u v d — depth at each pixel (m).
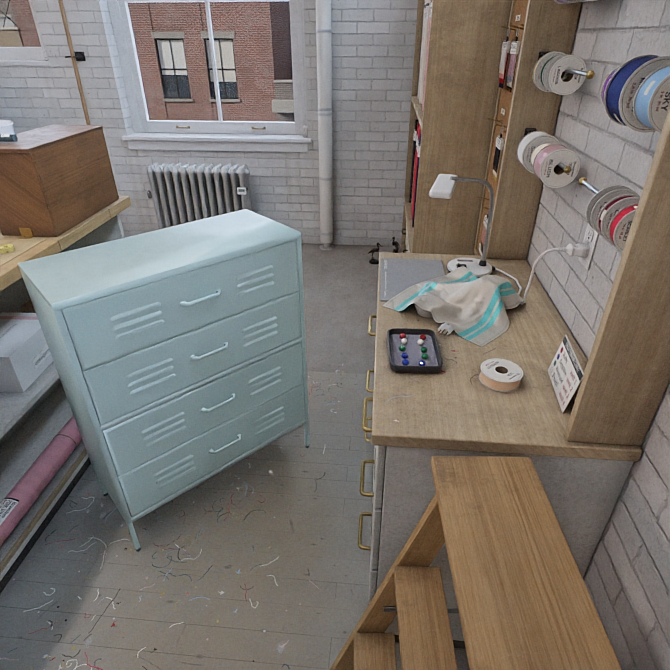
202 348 1.492
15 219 1.586
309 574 1.576
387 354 1.191
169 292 1.344
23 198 1.545
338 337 2.811
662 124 0.741
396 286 1.506
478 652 0.620
